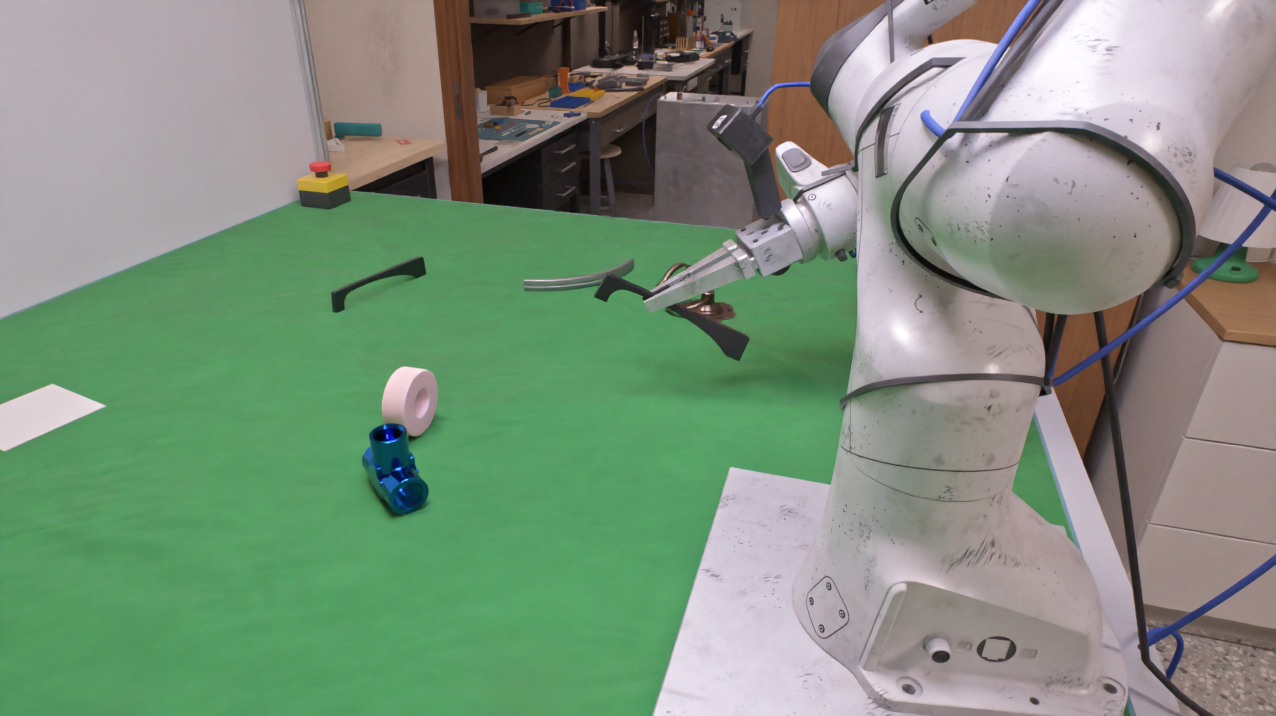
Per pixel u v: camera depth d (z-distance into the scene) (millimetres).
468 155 2271
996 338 445
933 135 379
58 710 503
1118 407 1909
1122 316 1748
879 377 460
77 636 557
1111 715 488
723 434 806
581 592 602
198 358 944
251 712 503
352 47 2179
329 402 854
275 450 770
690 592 604
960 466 454
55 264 1101
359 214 1481
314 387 884
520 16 3474
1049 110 321
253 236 1357
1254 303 1551
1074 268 323
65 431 796
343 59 2203
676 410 848
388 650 550
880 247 469
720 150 3313
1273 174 1550
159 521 672
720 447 785
